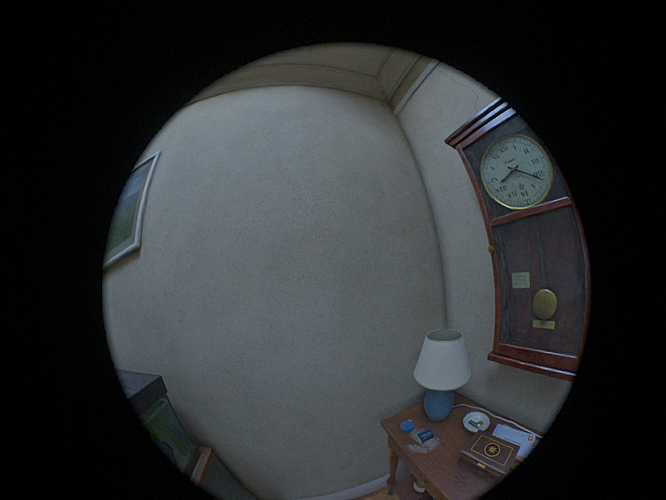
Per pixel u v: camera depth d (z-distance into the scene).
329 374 0.486
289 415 0.439
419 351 0.596
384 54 0.266
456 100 0.270
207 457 0.249
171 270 0.331
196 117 0.282
